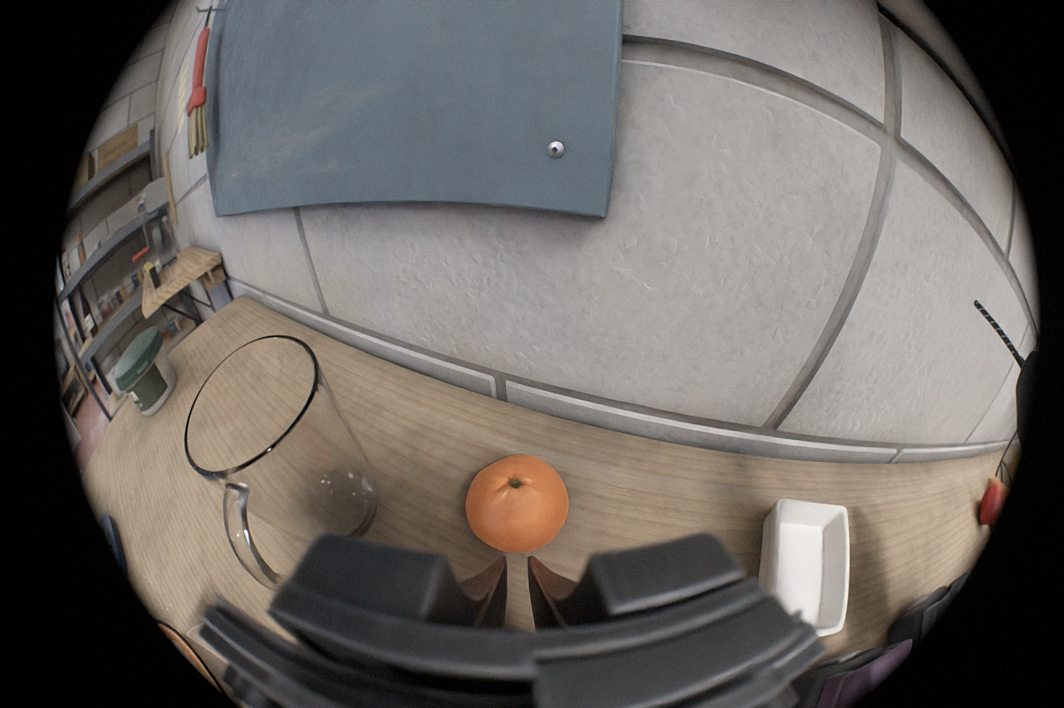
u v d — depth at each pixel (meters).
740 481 0.179
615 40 0.088
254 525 0.113
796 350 0.149
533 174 0.133
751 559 0.127
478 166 0.138
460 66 0.110
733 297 0.149
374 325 0.265
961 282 0.061
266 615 0.062
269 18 0.088
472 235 0.180
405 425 0.218
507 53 0.102
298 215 0.228
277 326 0.310
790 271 0.129
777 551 0.109
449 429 0.220
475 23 0.095
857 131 0.075
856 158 0.082
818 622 0.063
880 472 0.145
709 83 0.097
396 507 0.161
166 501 0.073
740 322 0.155
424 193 0.155
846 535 0.098
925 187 0.060
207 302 0.676
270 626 0.057
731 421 0.195
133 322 0.500
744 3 0.064
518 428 0.225
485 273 0.193
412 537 0.146
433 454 0.200
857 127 0.074
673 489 0.181
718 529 0.151
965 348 0.070
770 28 0.067
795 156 0.099
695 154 0.118
